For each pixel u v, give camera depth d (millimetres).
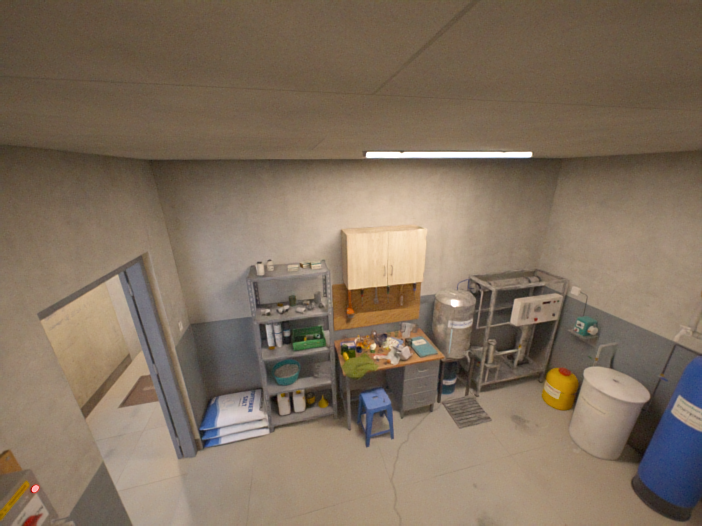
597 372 2620
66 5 208
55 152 1295
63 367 2873
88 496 1297
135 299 2087
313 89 424
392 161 2654
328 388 3353
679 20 242
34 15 220
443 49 292
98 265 1509
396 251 2665
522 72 365
